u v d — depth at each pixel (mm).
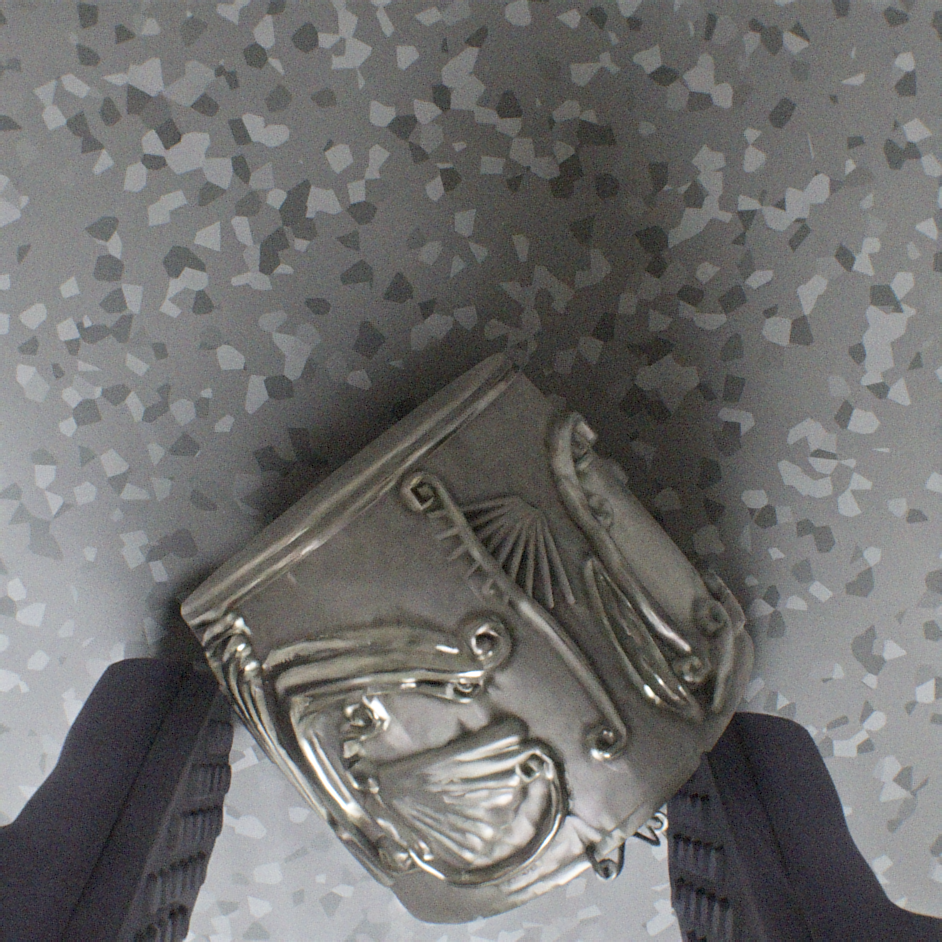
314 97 132
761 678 146
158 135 132
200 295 135
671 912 151
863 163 136
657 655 109
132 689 122
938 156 136
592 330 138
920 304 139
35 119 131
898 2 133
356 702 106
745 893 102
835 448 141
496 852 108
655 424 140
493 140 134
